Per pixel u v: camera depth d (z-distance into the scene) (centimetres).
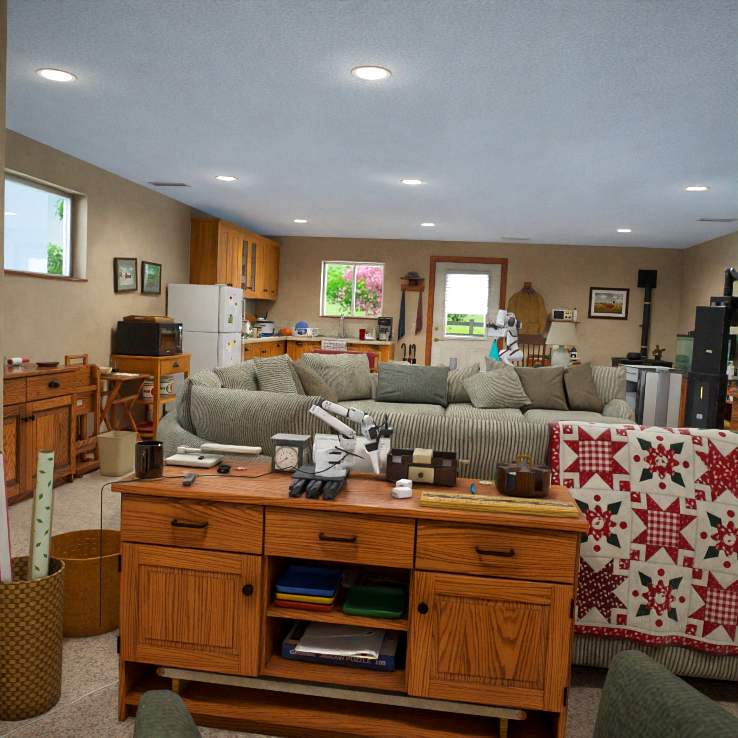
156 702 91.4
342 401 598.1
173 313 692.6
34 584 195.5
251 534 188.4
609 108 348.8
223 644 191.5
